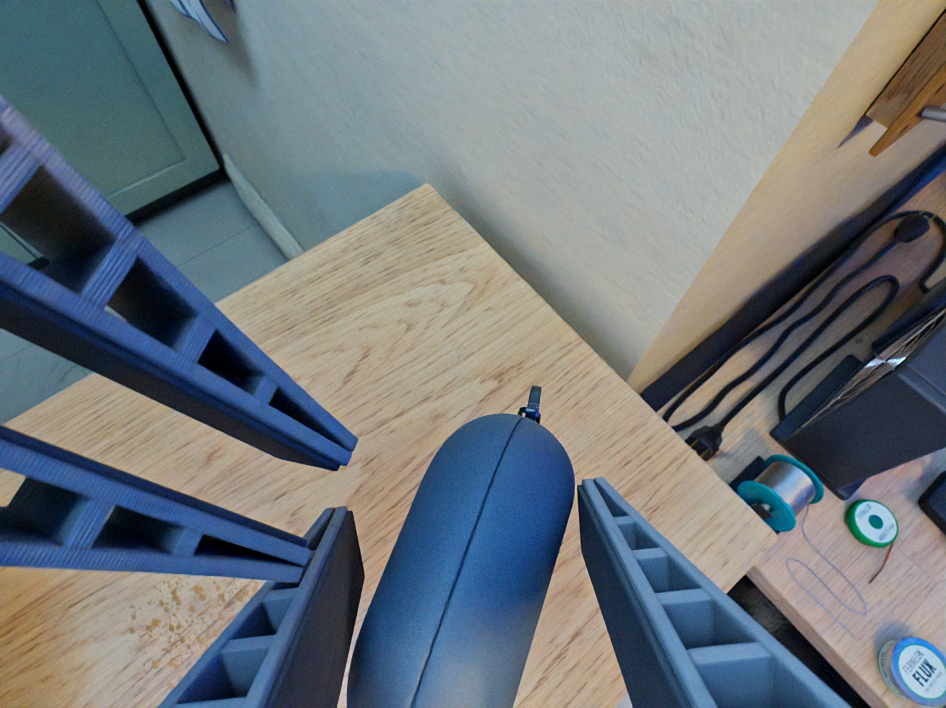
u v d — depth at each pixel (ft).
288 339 1.507
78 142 4.337
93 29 3.870
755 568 1.698
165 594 1.226
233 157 4.784
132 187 4.854
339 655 0.276
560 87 1.155
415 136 1.811
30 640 1.181
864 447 1.540
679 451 1.397
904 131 1.030
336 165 2.640
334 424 0.235
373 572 1.257
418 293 1.581
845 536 1.736
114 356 0.171
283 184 3.802
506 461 0.302
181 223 5.390
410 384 1.459
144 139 4.645
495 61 1.275
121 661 1.169
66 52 3.867
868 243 2.240
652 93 0.982
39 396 4.587
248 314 1.538
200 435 1.385
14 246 4.576
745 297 2.007
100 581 1.235
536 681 1.171
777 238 1.479
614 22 0.962
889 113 1.004
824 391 1.907
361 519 1.306
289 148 3.147
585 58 1.058
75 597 1.219
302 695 0.222
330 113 2.313
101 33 3.916
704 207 1.032
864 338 2.048
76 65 3.960
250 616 0.242
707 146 0.953
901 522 1.759
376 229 1.676
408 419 1.417
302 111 2.591
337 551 0.294
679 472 1.374
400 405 1.432
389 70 1.700
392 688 0.260
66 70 3.943
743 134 0.887
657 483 1.361
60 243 0.188
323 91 2.236
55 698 1.137
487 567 0.277
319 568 0.273
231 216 5.442
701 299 1.411
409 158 1.943
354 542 0.331
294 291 1.574
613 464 1.379
